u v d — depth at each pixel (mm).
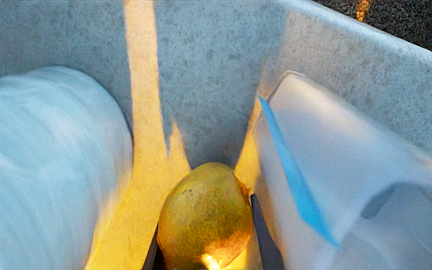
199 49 151
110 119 145
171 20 148
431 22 833
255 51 151
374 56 150
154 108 161
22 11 148
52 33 151
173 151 168
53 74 135
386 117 159
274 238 184
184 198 139
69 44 152
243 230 141
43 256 80
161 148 168
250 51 151
